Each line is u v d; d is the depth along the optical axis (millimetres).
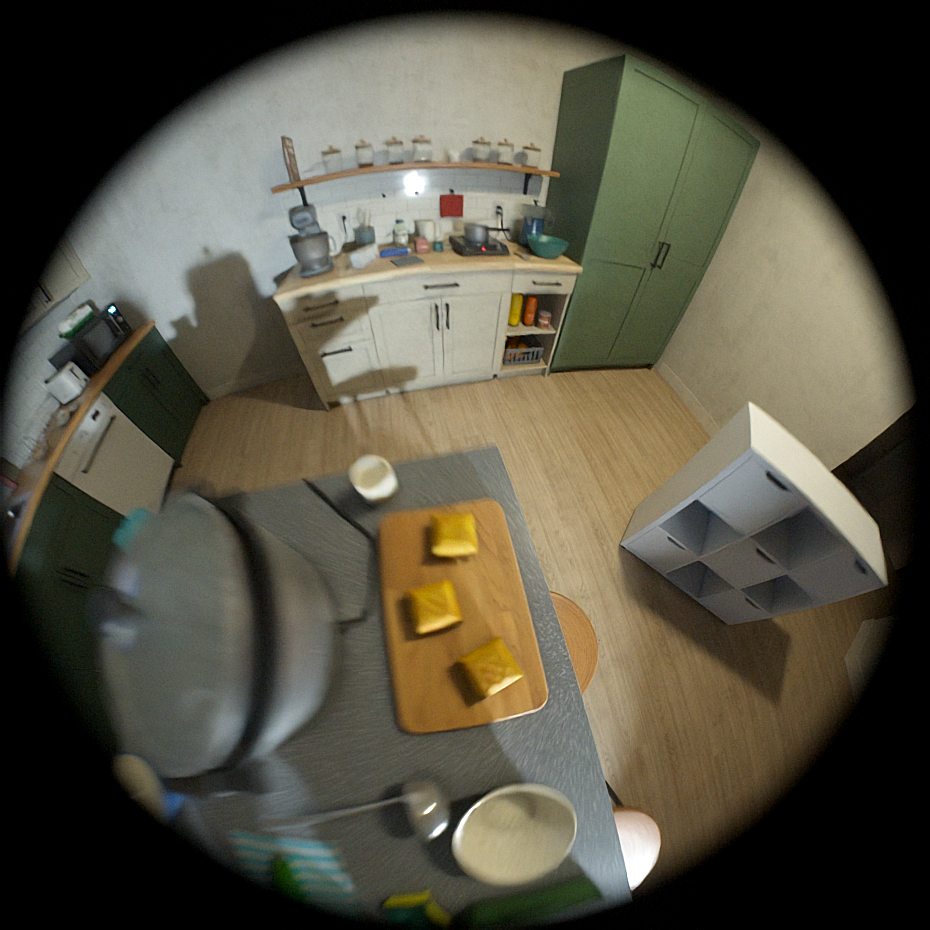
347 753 264
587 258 1272
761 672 872
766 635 983
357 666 337
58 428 644
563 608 623
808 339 851
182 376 1609
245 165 765
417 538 429
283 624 217
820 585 530
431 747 278
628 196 947
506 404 1903
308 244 1025
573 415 1866
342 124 765
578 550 1353
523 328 1718
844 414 734
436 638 350
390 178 1098
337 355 1502
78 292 712
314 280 1139
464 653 339
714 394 1703
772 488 580
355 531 452
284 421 1815
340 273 1168
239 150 680
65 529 586
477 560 412
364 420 1810
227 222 986
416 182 1150
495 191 1267
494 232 1513
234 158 704
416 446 1695
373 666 339
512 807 221
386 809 220
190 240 957
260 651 190
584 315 1636
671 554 1103
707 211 954
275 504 473
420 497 489
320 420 1814
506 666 298
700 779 629
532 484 1563
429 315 1439
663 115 529
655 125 585
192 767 95
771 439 602
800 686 745
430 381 1852
